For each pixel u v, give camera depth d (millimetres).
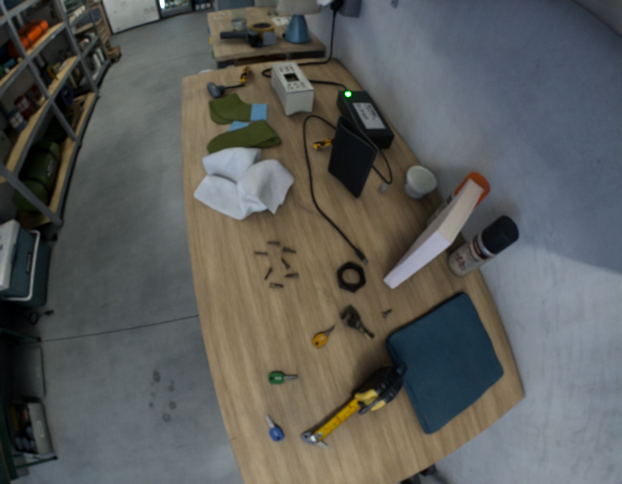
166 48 2677
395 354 381
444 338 388
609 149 163
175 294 1304
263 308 419
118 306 1246
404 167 576
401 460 302
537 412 301
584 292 233
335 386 365
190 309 1273
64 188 1525
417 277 453
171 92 2144
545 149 270
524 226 345
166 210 1538
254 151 488
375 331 407
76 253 1369
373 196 532
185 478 861
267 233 482
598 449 134
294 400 353
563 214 263
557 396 261
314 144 574
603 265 198
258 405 347
